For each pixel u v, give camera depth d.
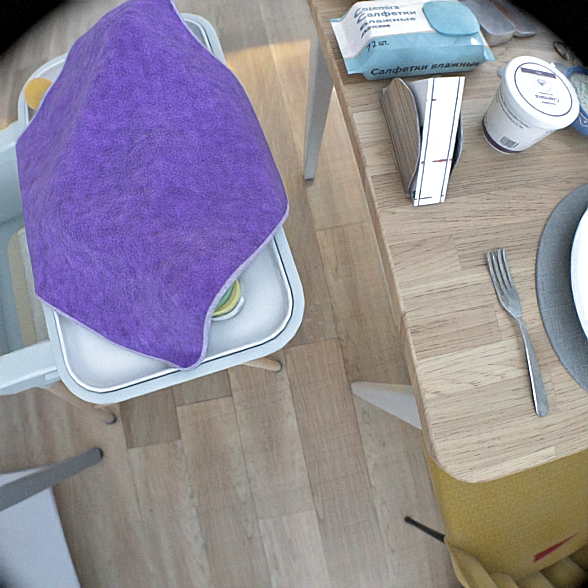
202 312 0.308
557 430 0.359
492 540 0.616
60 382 0.671
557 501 0.617
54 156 0.362
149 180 0.334
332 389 1.106
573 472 0.622
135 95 0.335
